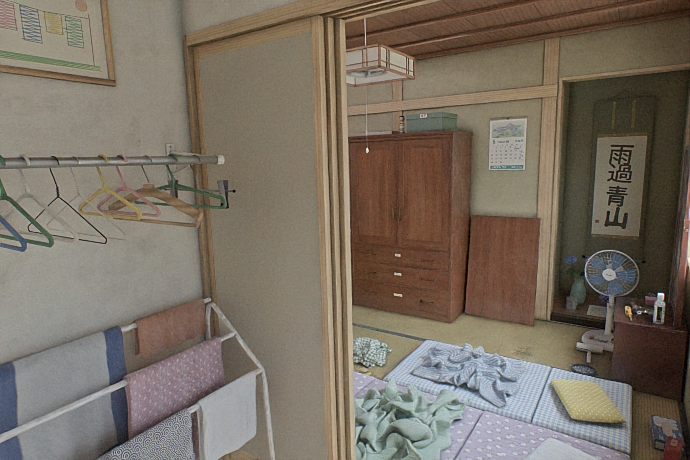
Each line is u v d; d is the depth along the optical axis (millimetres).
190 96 1548
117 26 1344
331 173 1320
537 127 3531
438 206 3601
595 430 2127
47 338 1238
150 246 1486
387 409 2185
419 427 1978
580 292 3862
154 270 1504
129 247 1424
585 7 2808
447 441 2033
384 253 3951
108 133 1343
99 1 1288
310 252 1371
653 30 3029
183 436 1161
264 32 1344
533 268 3577
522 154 3618
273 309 1502
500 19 3009
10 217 1145
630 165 3795
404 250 3832
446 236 3593
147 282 1485
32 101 1169
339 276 1384
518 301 3639
